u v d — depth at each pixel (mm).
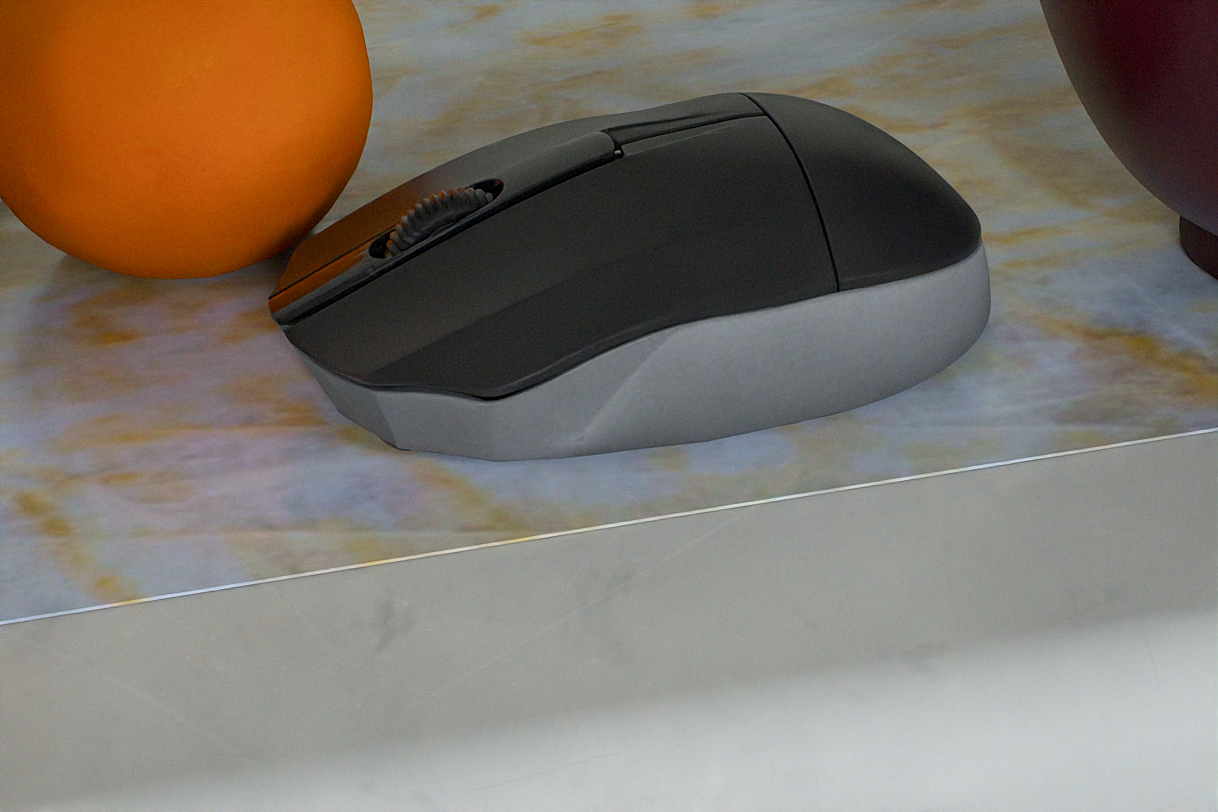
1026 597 393
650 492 419
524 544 410
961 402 437
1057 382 441
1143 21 421
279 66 461
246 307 474
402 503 419
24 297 480
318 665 386
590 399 422
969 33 557
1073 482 417
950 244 440
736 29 564
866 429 431
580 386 420
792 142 437
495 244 428
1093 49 436
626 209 427
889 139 451
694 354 422
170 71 453
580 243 424
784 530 410
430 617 395
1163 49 421
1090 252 477
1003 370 445
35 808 363
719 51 555
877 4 571
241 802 364
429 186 453
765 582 399
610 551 407
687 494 418
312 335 429
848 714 376
